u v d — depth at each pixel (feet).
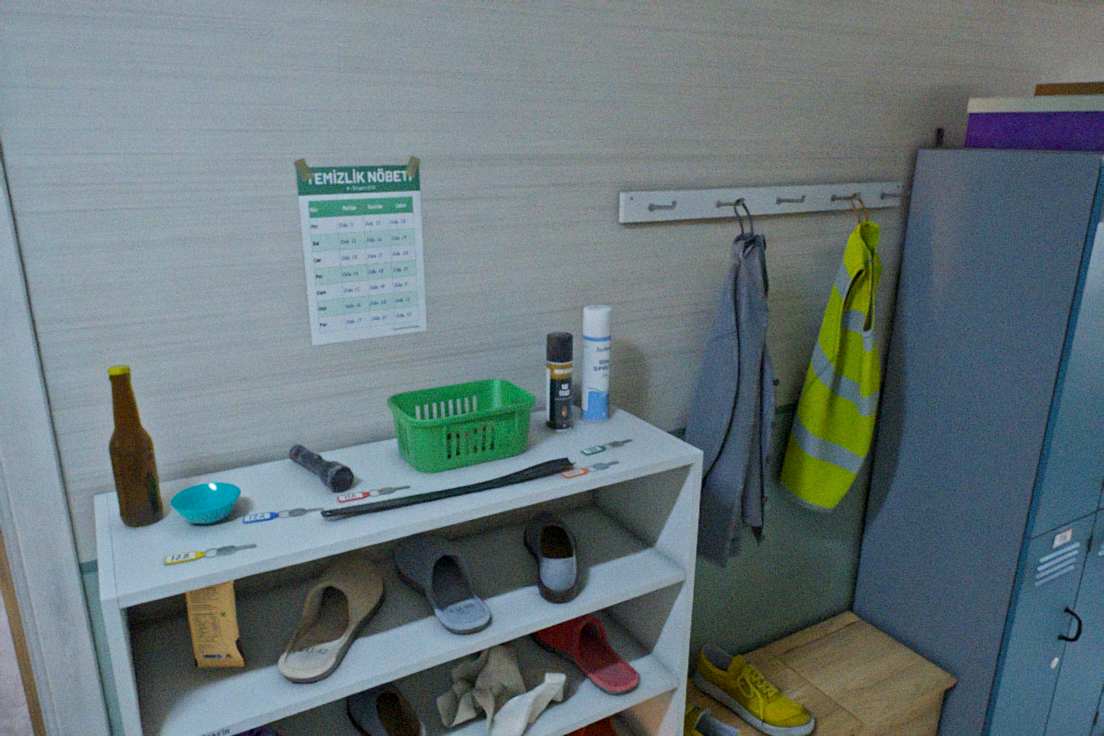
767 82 5.598
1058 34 7.146
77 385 3.905
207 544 3.558
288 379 4.427
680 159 5.392
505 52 4.566
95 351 3.905
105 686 4.360
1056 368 5.799
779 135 5.784
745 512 5.799
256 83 3.955
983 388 6.307
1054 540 6.351
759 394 5.651
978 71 6.721
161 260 3.947
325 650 3.985
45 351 3.798
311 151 4.171
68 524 4.018
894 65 6.194
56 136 3.598
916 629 7.187
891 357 7.008
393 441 4.742
